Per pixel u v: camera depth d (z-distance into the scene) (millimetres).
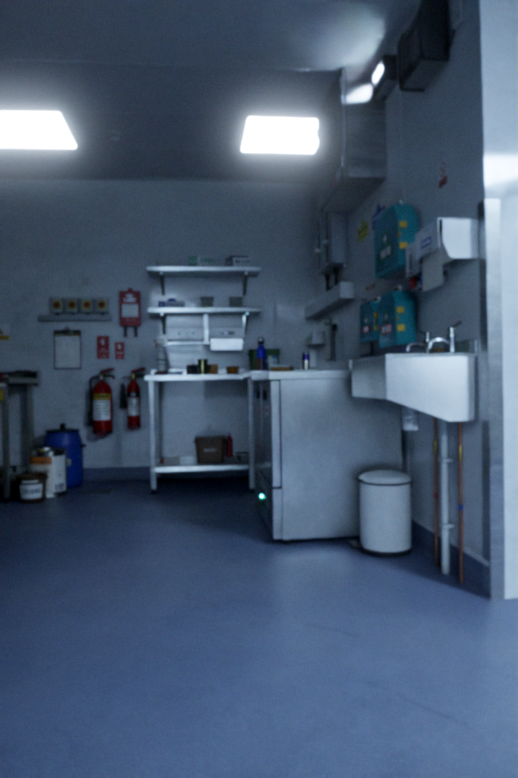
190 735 1353
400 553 2713
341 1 2677
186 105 3680
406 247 2693
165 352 5062
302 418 2930
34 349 4945
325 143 3609
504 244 2154
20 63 3142
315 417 2937
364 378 2471
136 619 2041
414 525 2910
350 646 1803
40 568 2628
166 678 1623
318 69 3275
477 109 2187
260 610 2106
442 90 2487
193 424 5091
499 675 1599
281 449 2920
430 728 1361
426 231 2299
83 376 4990
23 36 2893
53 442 4635
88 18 2767
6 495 4133
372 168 3214
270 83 3424
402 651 1760
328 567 2584
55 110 3702
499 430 2153
